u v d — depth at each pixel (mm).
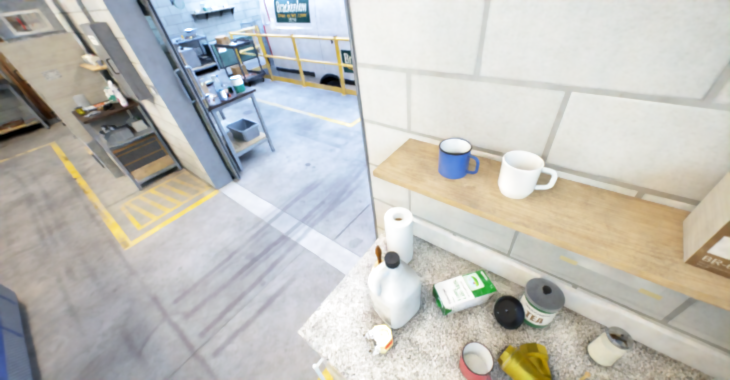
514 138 708
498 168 740
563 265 832
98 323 1987
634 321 767
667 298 696
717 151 495
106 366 1748
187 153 3041
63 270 2422
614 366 758
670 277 462
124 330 1925
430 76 755
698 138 500
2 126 5154
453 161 685
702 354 700
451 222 1032
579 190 644
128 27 2130
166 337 1854
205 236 2569
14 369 1583
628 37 483
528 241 862
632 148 568
